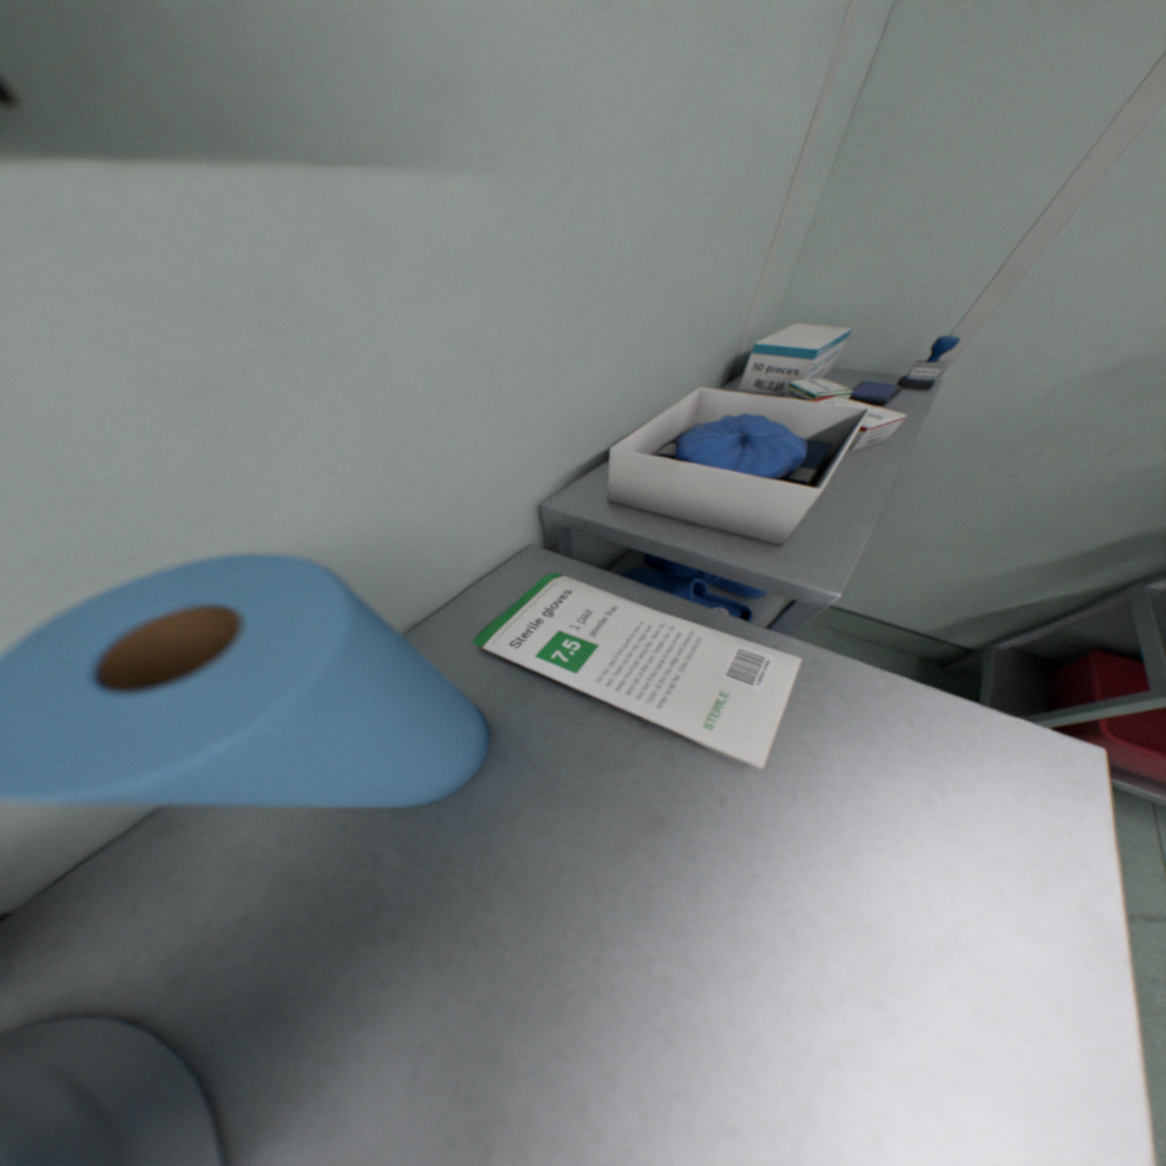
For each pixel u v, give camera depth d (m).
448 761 0.226
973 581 0.964
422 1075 0.186
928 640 1.181
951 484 0.820
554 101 0.230
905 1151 0.166
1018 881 0.229
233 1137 0.175
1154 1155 0.163
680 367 0.553
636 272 0.369
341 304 0.204
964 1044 0.186
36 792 0.090
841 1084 0.179
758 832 0.252
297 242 0.178
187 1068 0.188
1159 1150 0.595
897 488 0.881
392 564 0.334
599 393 0.433
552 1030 0.194
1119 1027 0.188
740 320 0.626
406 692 0.163
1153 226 0.484
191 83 0.136
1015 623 0.995
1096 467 0.686
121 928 0.229
